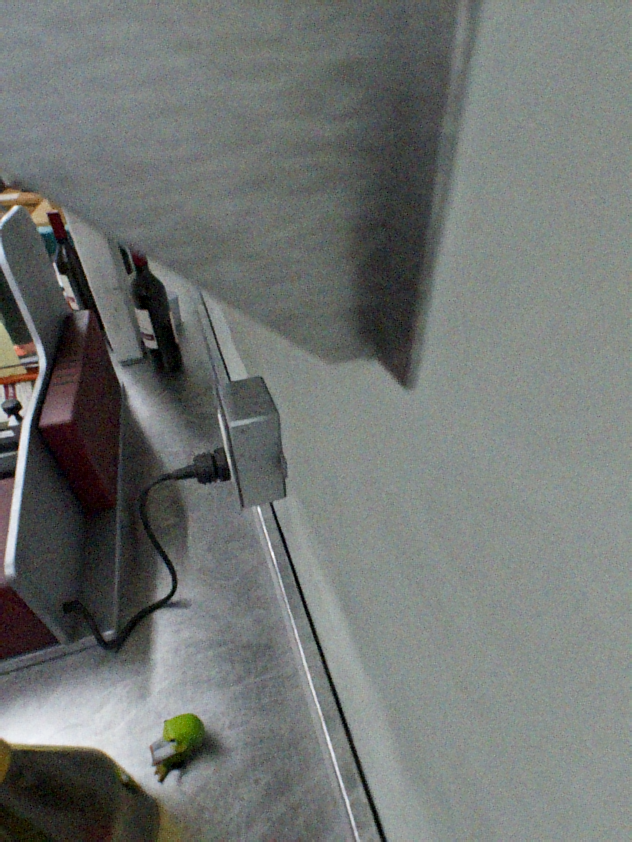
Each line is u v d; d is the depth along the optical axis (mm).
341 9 88
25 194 3485
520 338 85
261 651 509
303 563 439
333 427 226
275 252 113
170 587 576
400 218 111
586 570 82
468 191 90
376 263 124
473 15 77
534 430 87
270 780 415
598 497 76
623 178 60
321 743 411
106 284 927
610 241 64
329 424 233
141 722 455
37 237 721
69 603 501
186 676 489
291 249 114
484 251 90
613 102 59
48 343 655
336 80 95
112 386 831
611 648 80
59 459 571
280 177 103
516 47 72
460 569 129
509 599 108
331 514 274
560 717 99
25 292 606
